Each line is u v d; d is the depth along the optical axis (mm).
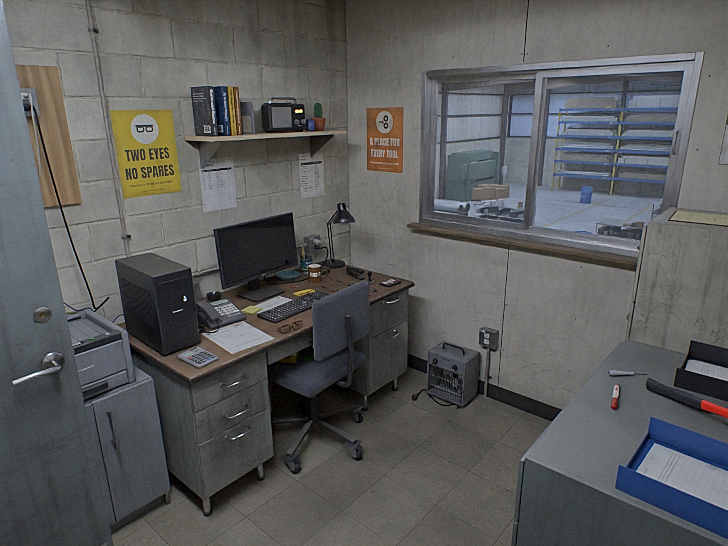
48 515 1648
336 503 2337
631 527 1125
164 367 2088
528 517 1303
